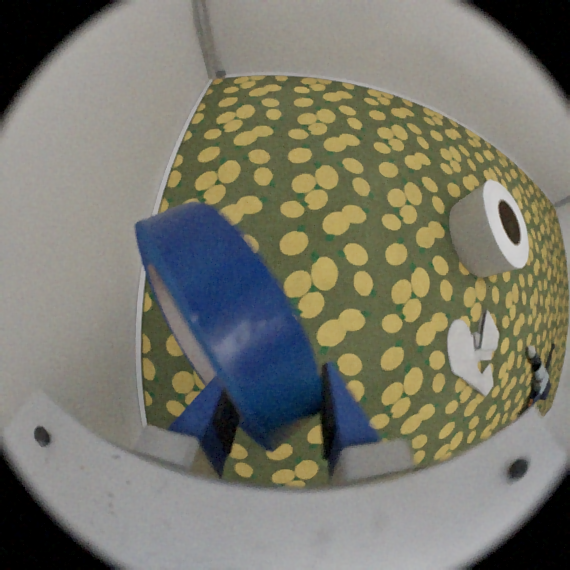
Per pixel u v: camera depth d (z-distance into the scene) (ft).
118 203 0.758
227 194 1.086
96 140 0.477
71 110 0.243
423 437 0.968
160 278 0.232
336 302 1.043
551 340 1.083
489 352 1.031
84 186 0.511
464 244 1.003
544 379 0.859
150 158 0.915
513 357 1.044
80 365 0.547
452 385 1.011
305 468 0.933
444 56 0.611
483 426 0.974
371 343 1.026
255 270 0.200
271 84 1.212
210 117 1.153
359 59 1.007
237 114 1.160
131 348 0.944
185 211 0.230
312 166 1.123
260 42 0.902
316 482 0.921
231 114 1.159
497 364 1.034
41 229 0.335
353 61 1.044
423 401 0.997
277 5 0.482
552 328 1.099
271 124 1.154
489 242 0.811
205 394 0.220
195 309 0.165
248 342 0.178
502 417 0.981
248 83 1.210
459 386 1.011
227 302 0.179
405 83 1.131
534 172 1.222
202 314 0.167
